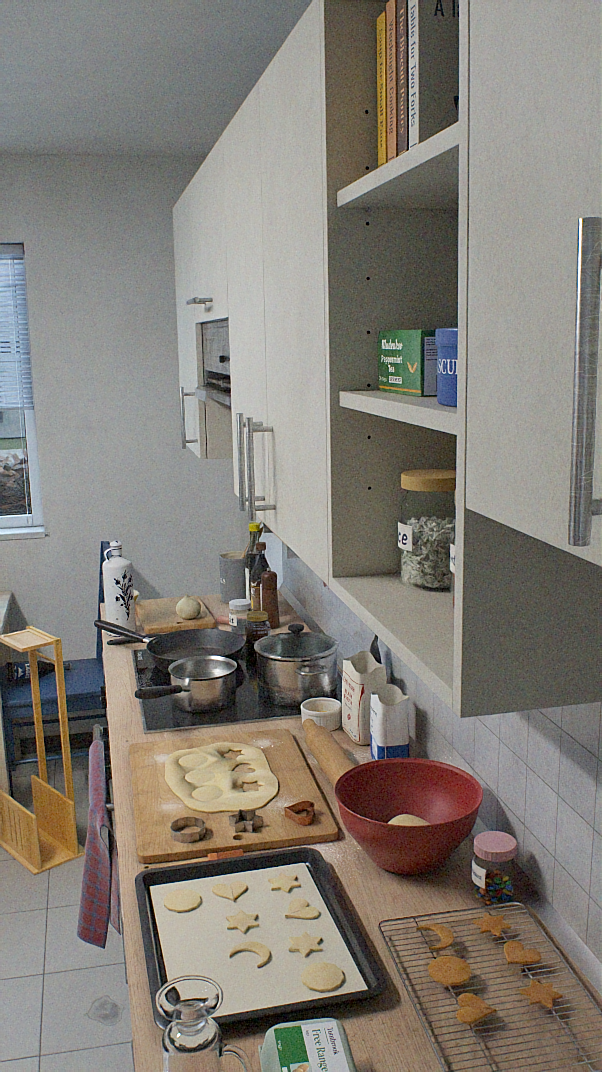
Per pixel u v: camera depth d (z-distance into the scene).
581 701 0.823
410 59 0.967
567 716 1.289
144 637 2.552
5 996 2.557
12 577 3.962
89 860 2.149
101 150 3.619
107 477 3.970
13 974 2.649
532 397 0.631
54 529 3.963
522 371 0.643
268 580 2.767
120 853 1.578
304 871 1.504
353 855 1.560
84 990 2.582
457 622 0.792
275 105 1.354
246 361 1.737
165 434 3.988
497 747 1.530
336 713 2.060
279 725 2.098
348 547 1.204
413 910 1.404
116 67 2.513
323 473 1.216
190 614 2.824
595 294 0.474
